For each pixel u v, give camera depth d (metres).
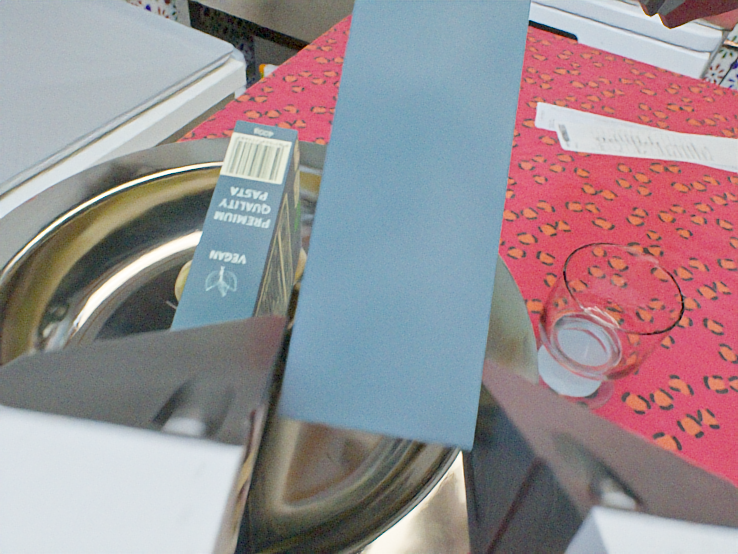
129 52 0.739
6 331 0.378
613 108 0.721
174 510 0.050
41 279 0.411
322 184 0.106
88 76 0.693
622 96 0.744
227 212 0.288
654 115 0.720
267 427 0.389
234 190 0.294
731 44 1.392
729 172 0.651
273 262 0.305
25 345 0.388
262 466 0.371
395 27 0.111
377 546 0.290
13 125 0.616
